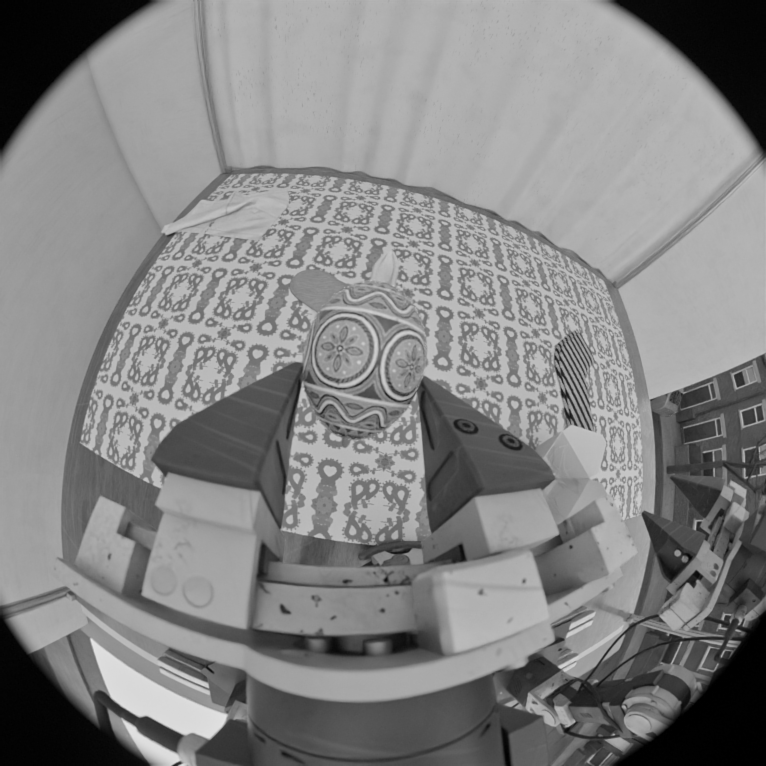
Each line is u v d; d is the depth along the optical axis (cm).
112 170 34.6
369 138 47.8
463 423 7.1
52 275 29.5
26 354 24.8
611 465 42.2
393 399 7.2
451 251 51.5
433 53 21.7
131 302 34.5
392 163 54.6
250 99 32.3
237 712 8.9
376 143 48.2
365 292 7.1
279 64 23.3
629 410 49.0
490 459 5.7
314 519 30.8
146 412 29.9
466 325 45.1
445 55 21.3
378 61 25.6
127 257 65.2
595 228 55.5
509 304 49.5
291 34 15.6
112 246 54.2
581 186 44.1
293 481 31.9
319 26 14.9
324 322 7.0
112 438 26.7
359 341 6.6
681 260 44.5
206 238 42.2
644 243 47.9
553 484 38.2
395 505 33.3
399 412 7.8
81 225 34.1
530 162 43.5
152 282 36.7
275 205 47.5
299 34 16.0
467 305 46.8
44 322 31.1
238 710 9.2
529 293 52.4
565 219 56.4
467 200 60.5
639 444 46.5
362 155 53.7
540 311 51.2
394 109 37.8
